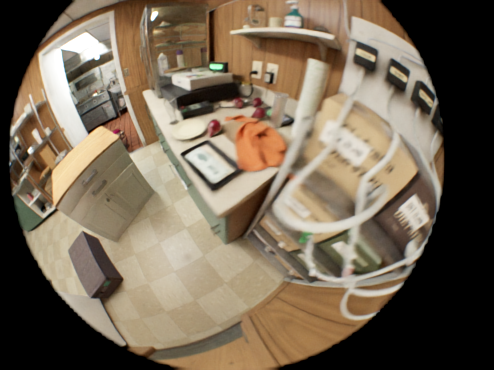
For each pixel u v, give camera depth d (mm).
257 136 469
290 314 257
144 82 1334
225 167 395
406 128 148
